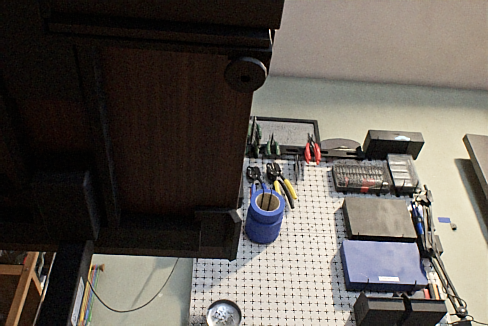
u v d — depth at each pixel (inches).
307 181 75.51
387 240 68.10
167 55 29.01
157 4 22.55
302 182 75.28
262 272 64.52
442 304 57.87
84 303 60.46
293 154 78.90
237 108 32.08
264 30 23.57
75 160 34.42
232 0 22.43
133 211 40.11
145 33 22.84
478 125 89.10
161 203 39.37
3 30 26.10
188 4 22.56
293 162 77.83
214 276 63.51
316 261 66.36
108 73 29.93
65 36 22.67
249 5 22.62
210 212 39.28
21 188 37.85
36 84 28.76
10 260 60.65
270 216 63.06
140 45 23.04
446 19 84.65
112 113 32.31
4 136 31.55
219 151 35.03
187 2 22.49
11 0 24.84
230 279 63.43
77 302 36.10
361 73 92.94
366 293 63.90
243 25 23.39
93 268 61.98
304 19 84.42
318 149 75.63
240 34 23.17
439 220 73.95
